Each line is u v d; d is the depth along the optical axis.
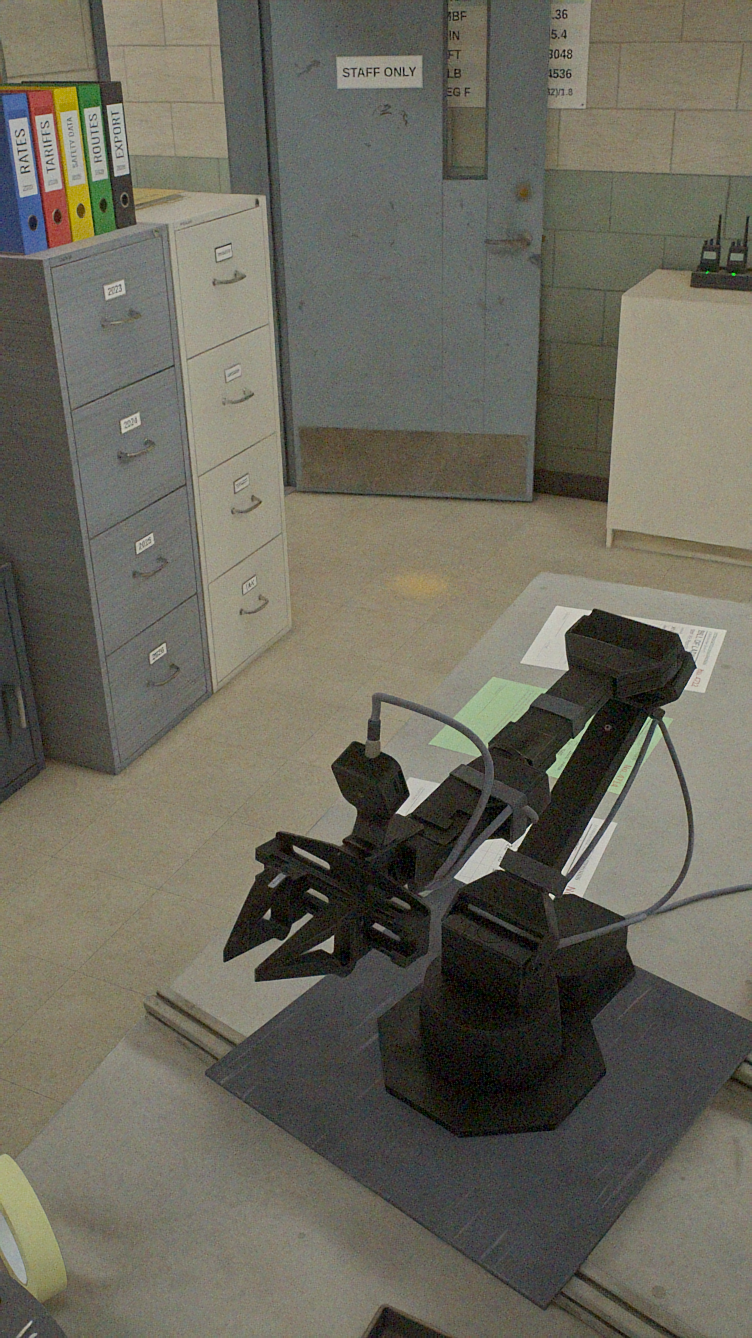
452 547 4.671
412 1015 1.239
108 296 2.964
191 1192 1.119
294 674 3.845
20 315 2.839
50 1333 0.866
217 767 3.399
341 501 5.113
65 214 2.883
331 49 4.399
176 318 3.233
